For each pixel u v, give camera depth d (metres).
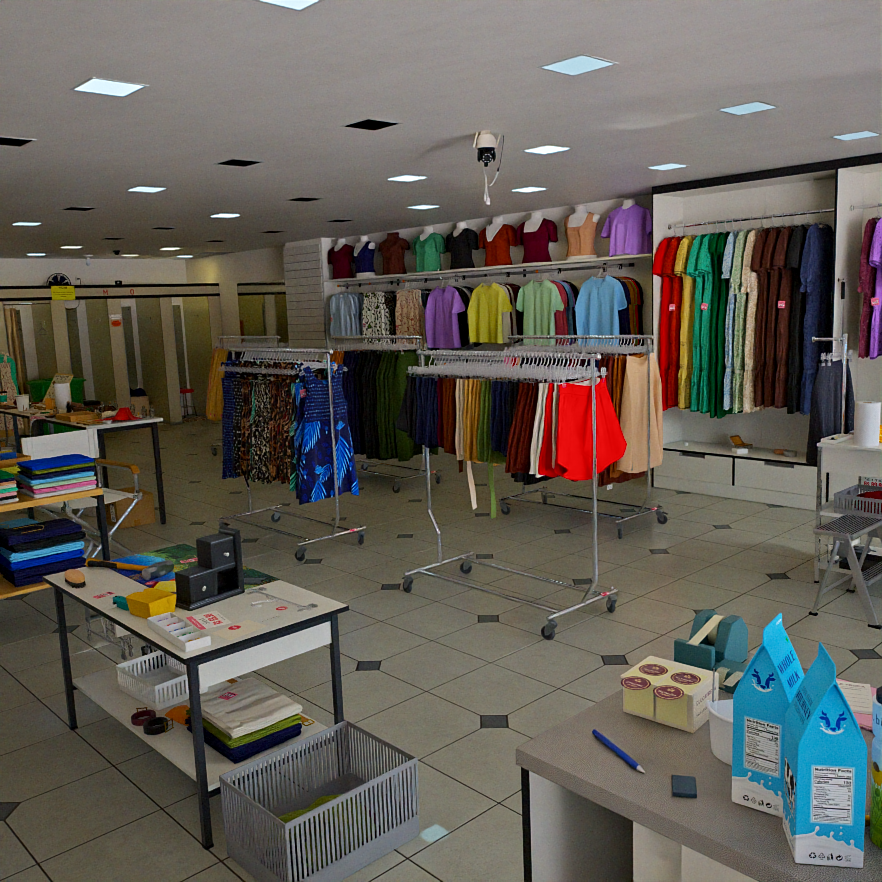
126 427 6.589
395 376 7.547
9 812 2.912
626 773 1.309
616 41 3.064
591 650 4.064
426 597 4.894
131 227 8.724
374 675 3.883
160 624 2.764
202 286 13.226
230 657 2.673
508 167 5.821
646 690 1.458
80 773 3.145
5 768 3.201
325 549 5.958
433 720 3.440
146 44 2.888
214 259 13.405
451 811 2.817
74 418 6.710
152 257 13.252
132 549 6.155
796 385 6.486
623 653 4.016
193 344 14.047
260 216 8.191
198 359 13.990
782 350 6.528
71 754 3.284
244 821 2.514
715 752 1.347
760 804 1.198
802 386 6.442
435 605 4.758
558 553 5.645
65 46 2.875
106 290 12.223
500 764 3.092
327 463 5.721
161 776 3.102
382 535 6.265
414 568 5.445
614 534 6.047
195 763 2.634
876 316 5.994
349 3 2.576
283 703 2.937
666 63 3.379
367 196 7.038
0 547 4.511
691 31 2.982
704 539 5.834
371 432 7.789
